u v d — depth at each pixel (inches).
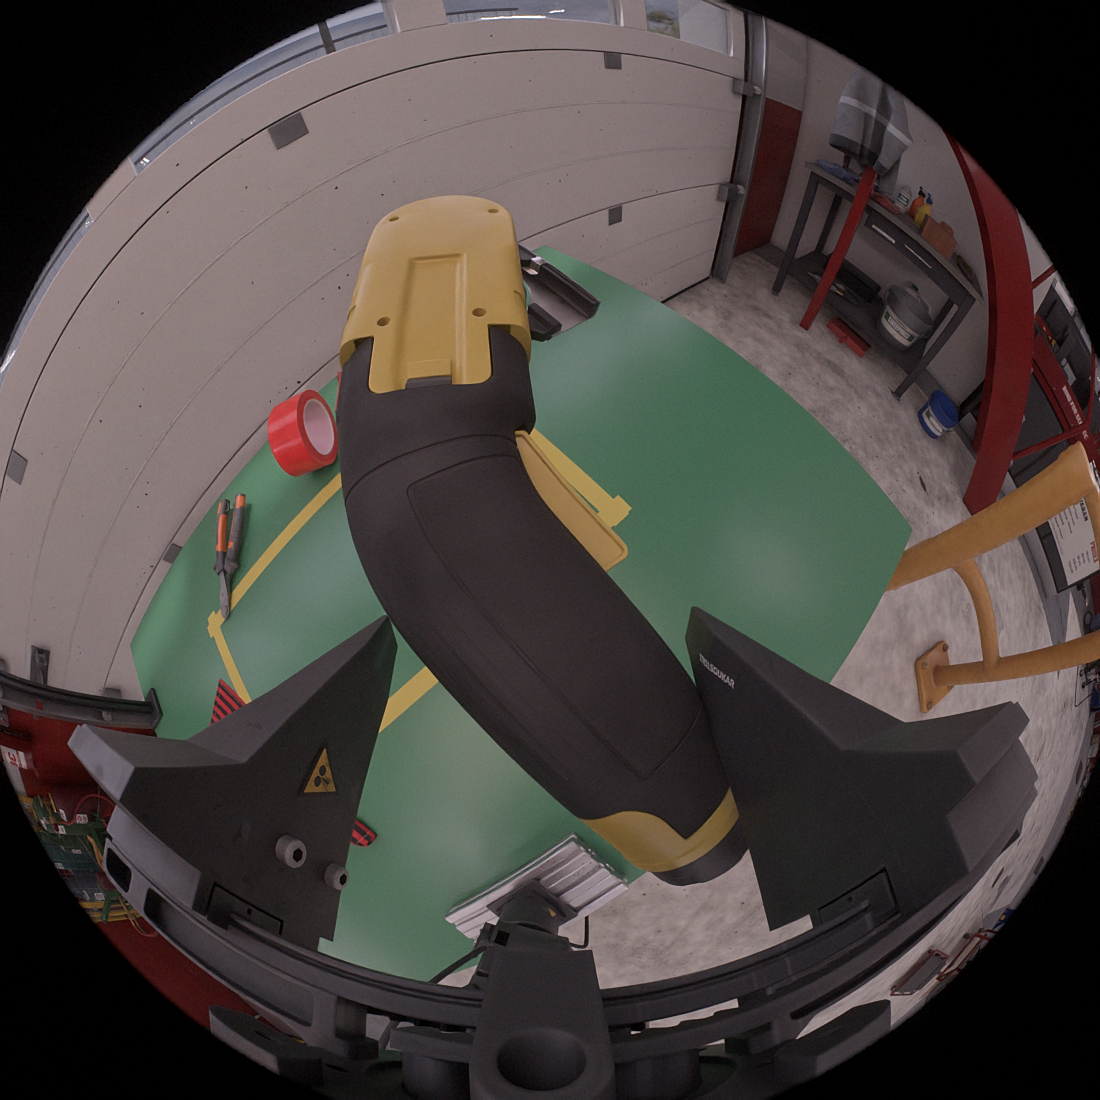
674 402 18.87
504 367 3.50
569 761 2.88
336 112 8.61
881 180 15.88
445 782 14.85
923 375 52.06
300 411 15.98
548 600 3.02
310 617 17.30
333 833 2.25
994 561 39.76
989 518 14.16
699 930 31.91
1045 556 31.92
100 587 18.55
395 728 15.62
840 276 50.16
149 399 15.75
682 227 42.73
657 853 2.85
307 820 2.00
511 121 17.13
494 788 14.67
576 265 22.78
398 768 15.11
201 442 22.89
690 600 16.19
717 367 19.40
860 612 15.19
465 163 19.65
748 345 54.54
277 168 10.23
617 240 38.87
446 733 15.45
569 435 18.72
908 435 48.24
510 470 3.37
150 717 15.76
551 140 20.92
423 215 3.81
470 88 11.93
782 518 16.79
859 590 15.47
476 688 2.97
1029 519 9.71
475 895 12.91
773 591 15.94
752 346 54.45
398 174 17.37
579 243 36.05
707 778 2.94
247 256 14.83
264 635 17.24
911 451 47.36
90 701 9.62
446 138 16.27
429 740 15.40
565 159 23.88
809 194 32.15
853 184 24.26
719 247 52.44
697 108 20.22
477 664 2.92
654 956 31.13
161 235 7.12
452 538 2.99
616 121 20.69
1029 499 9.39
